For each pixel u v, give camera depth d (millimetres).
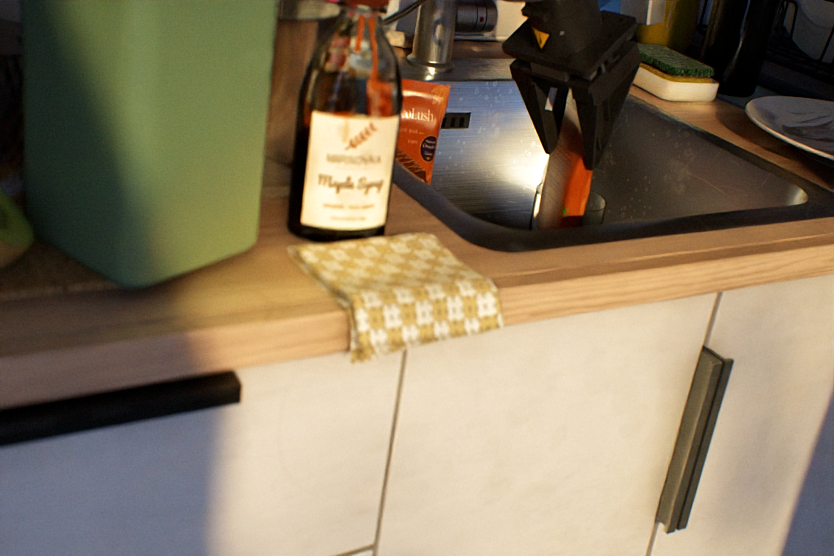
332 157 642
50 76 547
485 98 1128
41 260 575
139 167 531
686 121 1102
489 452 730
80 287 558
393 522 704
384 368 643
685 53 1447
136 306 555
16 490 538
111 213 543
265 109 595
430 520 724
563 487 793
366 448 662
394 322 598
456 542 749
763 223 851
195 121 550
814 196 937
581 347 739
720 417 872
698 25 1442
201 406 552
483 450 725
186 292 578
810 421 954
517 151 1180
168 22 512
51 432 510
